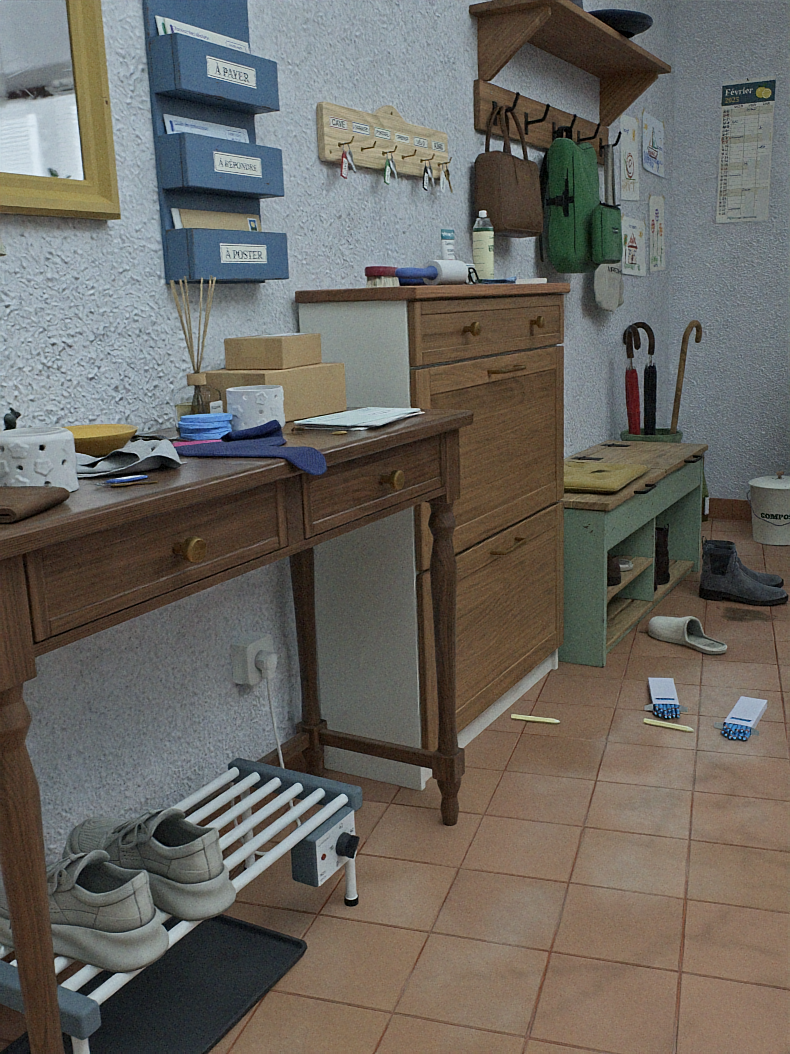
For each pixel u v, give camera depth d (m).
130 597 1.163
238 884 1.460
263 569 2.048
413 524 2.032
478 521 2.257
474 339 2.172
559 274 3.318
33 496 1.056
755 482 4.084
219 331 1.873
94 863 1.336
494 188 2.649
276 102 1.853
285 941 1.656
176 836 1.468
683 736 2.377
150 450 1.319
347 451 1.495
